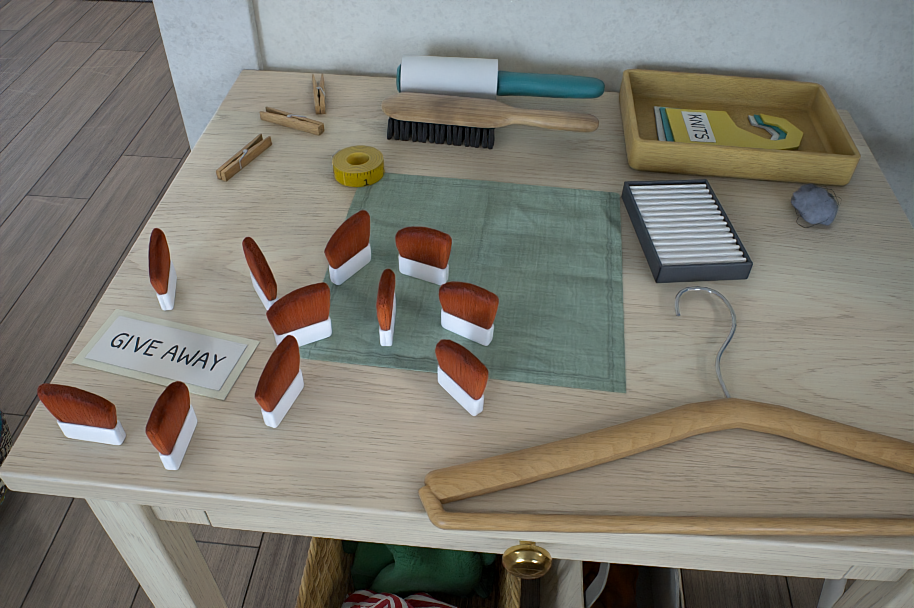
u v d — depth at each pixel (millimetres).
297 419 510
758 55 821
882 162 900
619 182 718
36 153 2098
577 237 656
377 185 703
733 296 608
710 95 821
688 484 481
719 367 542
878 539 454
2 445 1197
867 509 470
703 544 458
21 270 1747
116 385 527
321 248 638
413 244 586
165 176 2029
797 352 566
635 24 809
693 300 604
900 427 517
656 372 548
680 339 573
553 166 735
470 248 641
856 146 779
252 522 554
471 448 497
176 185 698
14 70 2447
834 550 452
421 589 1138
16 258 1777
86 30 2668
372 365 545
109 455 485
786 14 786
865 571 537
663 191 681
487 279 614
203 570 676
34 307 1661
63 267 1758
